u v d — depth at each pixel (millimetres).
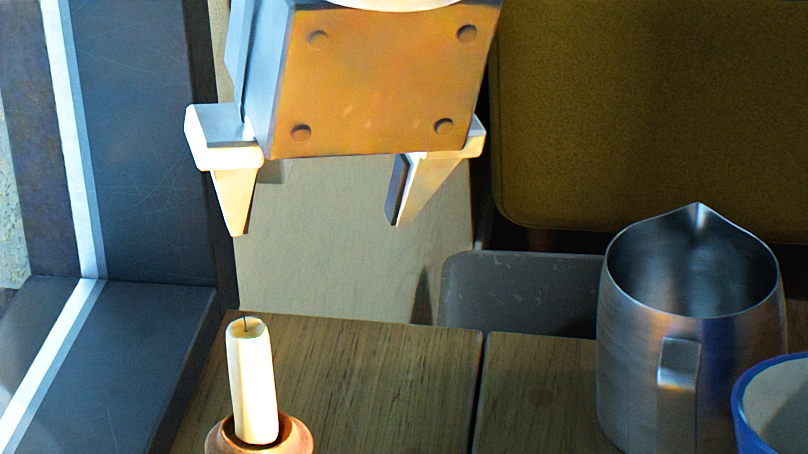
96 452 771
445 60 459
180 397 822
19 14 855
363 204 1430
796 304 2357
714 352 716
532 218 2366
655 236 781
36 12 852
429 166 510
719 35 2155
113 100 862
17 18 857
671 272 792
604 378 763
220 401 836
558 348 848
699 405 727
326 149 472
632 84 2224
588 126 2268
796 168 2206
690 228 779
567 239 2579
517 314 1840
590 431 784
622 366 745
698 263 785
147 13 832
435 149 479
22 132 889
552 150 2300
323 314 1245
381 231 1537
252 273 1005
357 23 446
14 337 870
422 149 478
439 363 846
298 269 1148
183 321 866
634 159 2268
